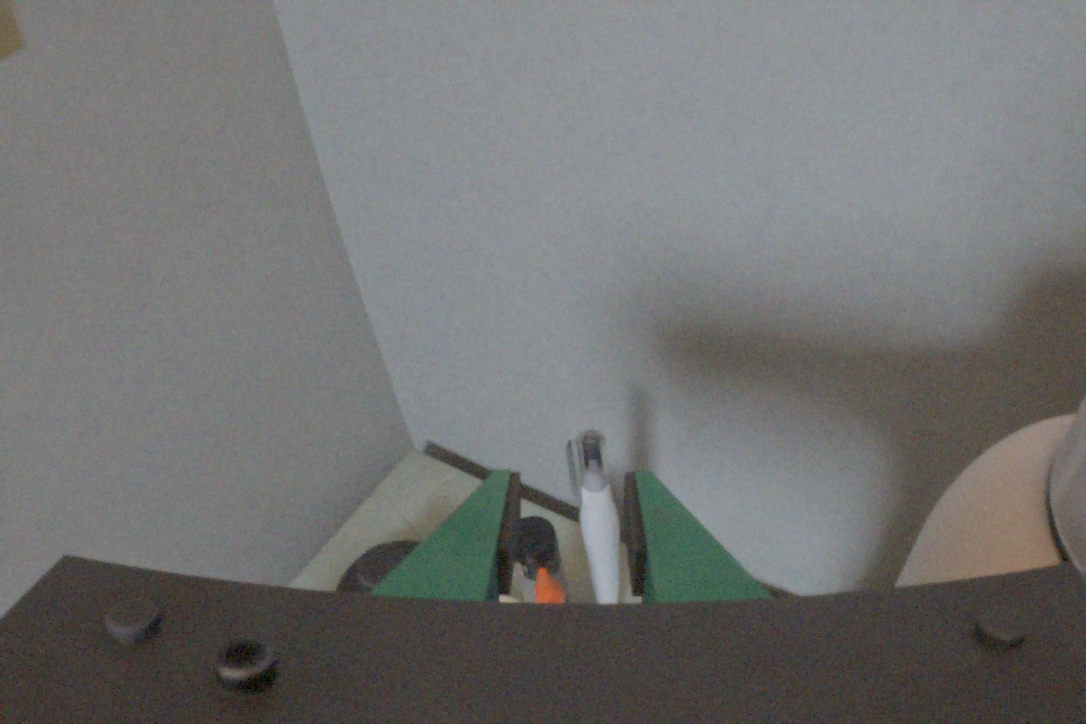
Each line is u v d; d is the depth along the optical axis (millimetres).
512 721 59
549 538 312
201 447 358
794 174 233
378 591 113
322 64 324
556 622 73
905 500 292
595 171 280
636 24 230
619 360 341
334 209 392
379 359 460
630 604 75
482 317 378
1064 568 71
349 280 418
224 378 360
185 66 287
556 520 424
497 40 265
